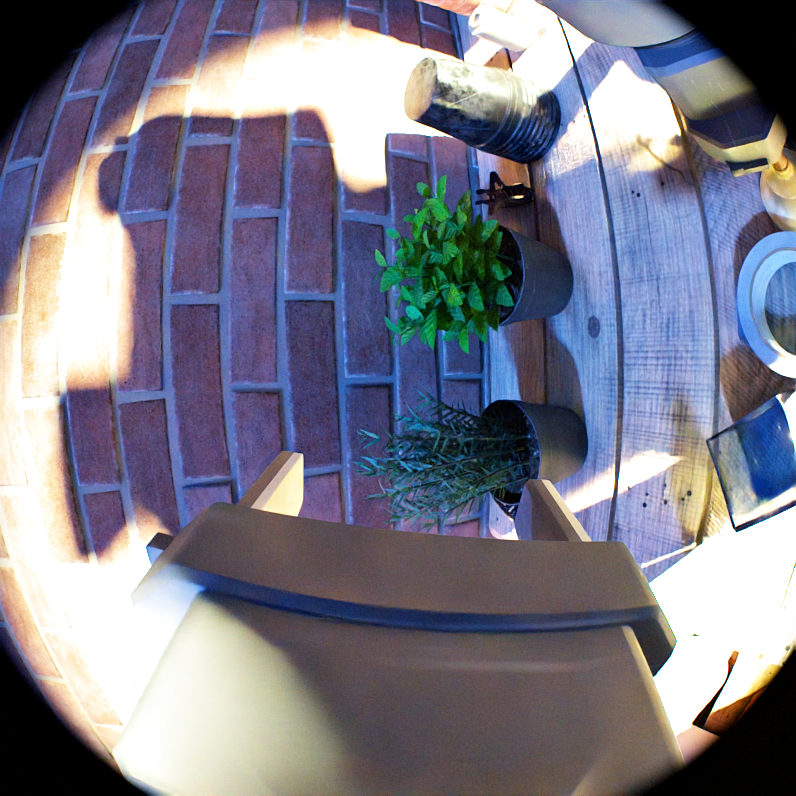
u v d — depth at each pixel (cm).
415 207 59.2
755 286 23.5
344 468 57.6
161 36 39.5
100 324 42.7
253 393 51.7
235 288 50.0
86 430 42.5
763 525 25.5
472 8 46.3
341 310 56.1
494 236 42.4
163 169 43.9
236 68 45.7
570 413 48.3
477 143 47.6
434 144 60.0
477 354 64.9
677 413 35.7
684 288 33.6
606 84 35.9
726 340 29.8
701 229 30.5
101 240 41.6
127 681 43.6
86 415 42.4
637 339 39.9
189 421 48.6
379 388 58.7
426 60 40.0
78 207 39.5
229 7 42.9
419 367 61.0
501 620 6.2
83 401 42.2
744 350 28.0
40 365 39.1
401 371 59.9
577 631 6.0
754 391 27.3
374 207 56.5
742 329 26.0
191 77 43.3
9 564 36.4
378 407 58.8
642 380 39.7
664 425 37.3
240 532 7.6
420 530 62.9
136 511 45.8
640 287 38.7
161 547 8.2
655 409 38.3
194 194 46.3
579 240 45.8
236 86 46.2
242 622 5.7
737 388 29.0
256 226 50.3
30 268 37.1
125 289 43.9
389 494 44.5
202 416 49.2
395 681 5.1
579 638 5.9
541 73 44.8
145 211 43.8
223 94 45.6
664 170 32.7
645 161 34.6
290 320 53.2
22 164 33.8
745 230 25.8
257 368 51.9
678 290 34.3
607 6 7.7
